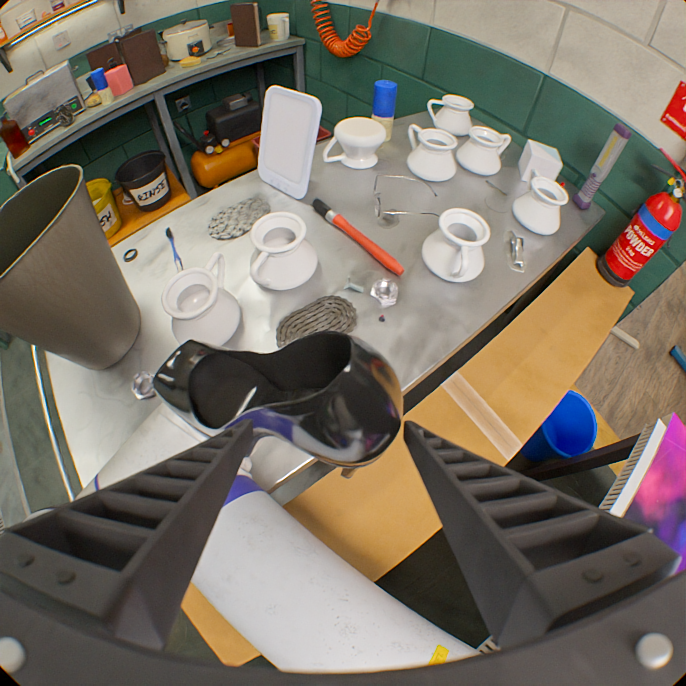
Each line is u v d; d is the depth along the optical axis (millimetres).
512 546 61
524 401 649
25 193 354
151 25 1162
